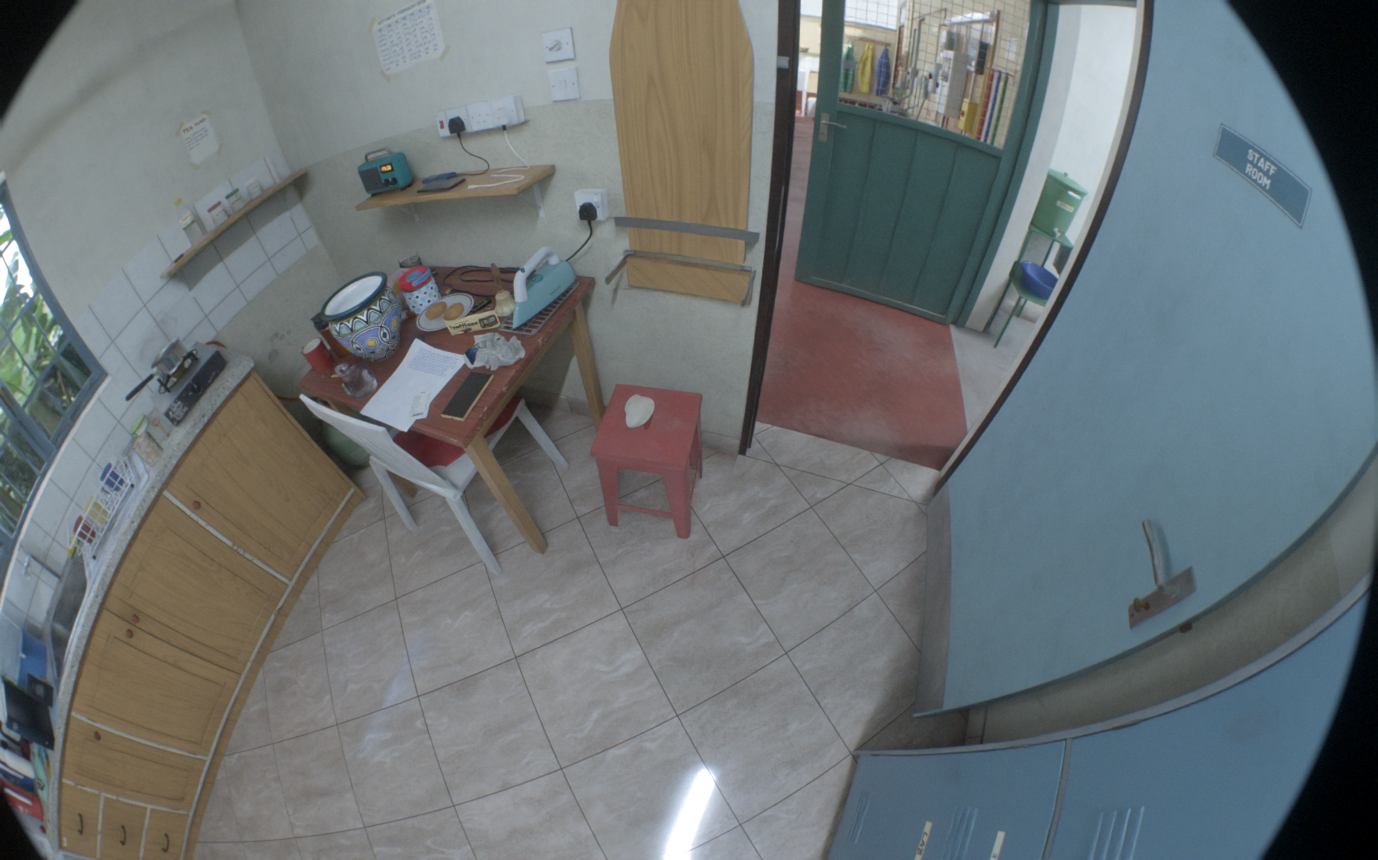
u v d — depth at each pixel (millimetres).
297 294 1596
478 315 1139
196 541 961
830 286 2462
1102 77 858
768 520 1595
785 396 1962
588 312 1471
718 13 586
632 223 1086
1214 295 250
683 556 1536
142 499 726
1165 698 343
